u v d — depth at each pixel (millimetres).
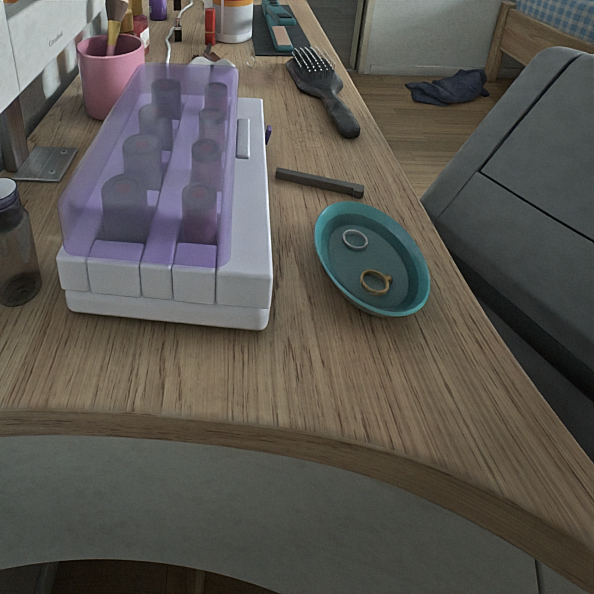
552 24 1934
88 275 304
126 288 304
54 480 314
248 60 769
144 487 311
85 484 314
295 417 266
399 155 1747
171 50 816
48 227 409
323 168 487
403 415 270
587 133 484
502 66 2377
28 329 317
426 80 2373
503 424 275
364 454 261
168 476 306
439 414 273
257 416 266
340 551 307
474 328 318
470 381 289
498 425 274
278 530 310
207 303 300
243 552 319
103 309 314
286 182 466
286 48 791
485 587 293
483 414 277
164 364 293
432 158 1726
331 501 296
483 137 553
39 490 317
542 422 280
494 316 493
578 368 434
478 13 2281
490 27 2303
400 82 2353
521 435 273
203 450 295
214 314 304
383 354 299
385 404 274
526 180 498
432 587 301
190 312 306
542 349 451
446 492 260
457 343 308
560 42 1845
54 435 281
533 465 265
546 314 445
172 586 767
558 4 1902
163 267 294
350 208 403
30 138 547
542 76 541
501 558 285
